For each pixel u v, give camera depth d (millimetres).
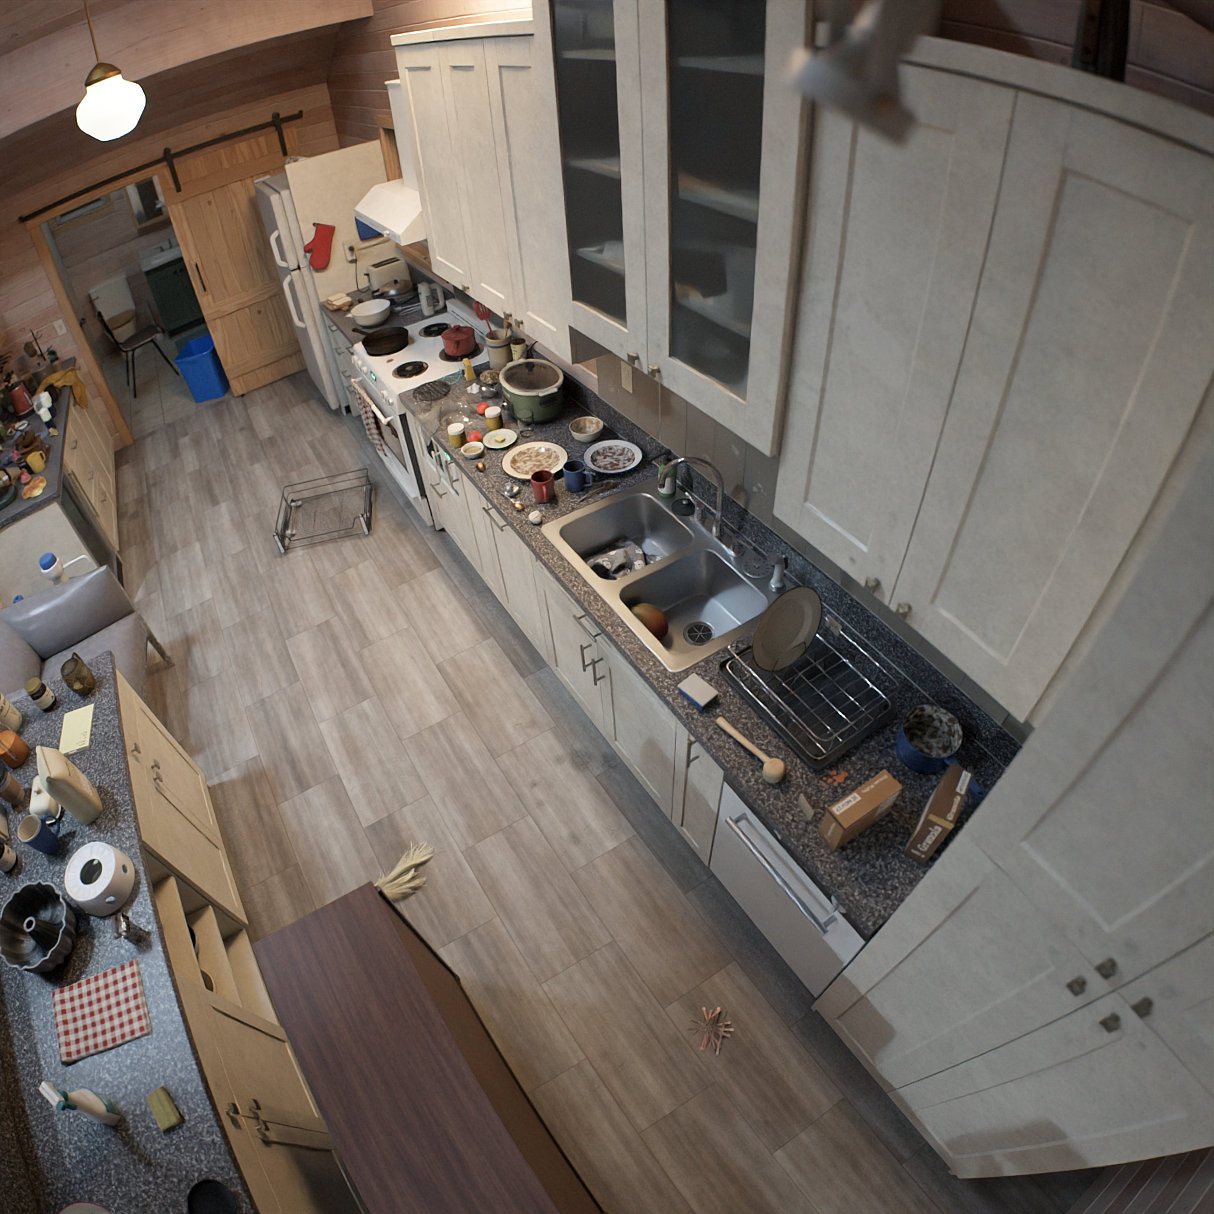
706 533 2410
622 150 1407
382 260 4077
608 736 2792
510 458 2732
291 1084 1836
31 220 3451
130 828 1731
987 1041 1269
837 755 1810
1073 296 798
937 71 767
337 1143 1229
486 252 2356
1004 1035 1205
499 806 2775
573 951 2374
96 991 1405
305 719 3092
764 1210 1752
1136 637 679
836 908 1642
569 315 1989
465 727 3035
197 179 3981
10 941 1429
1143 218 652
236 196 4240
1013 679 1207
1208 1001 721
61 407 3621
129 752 2022
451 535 3695
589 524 2544
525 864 2606
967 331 976
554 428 2907
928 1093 1617
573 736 2983
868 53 309
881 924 1524
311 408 4997
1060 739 839
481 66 1745
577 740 2969
